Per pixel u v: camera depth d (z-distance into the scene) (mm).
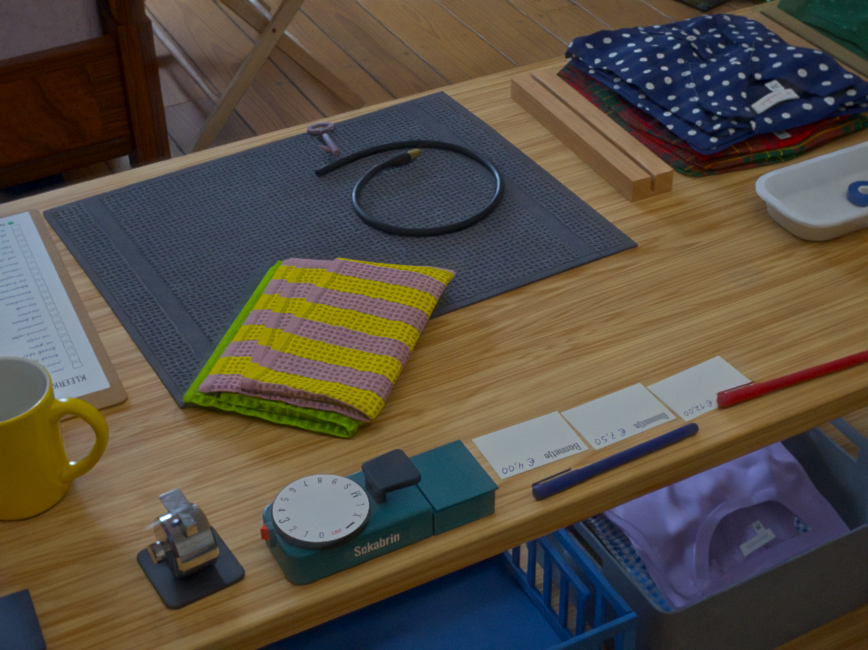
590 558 1628
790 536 1669
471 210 1390
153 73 2479
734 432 1132
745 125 1429
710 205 1393
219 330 1248
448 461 1076
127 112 2520
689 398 1165
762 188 1359
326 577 1021
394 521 1022
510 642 1679
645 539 1658
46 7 2389
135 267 1327
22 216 1399
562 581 1627
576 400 1168
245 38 3425
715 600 1532
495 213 1385
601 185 1426
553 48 3346
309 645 1682
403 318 1213
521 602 1727
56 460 1067
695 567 1629
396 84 3223
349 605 1024
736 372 1190
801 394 1167
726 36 1573
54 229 1382
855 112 1462
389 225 1359
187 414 1165
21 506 1062
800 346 1216
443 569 1050
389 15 3506
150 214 1398
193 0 3603
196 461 1120
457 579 1759
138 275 1317
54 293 1296
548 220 1373
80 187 1446
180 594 1006
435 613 1717
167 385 1190
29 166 2477
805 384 1177
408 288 1243
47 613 1000
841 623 1699
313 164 1464
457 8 3528
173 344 1234
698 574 1626
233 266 1325
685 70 1506
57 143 2487
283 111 3137
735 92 1458
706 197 1404
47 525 1068
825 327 1236
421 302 1232
